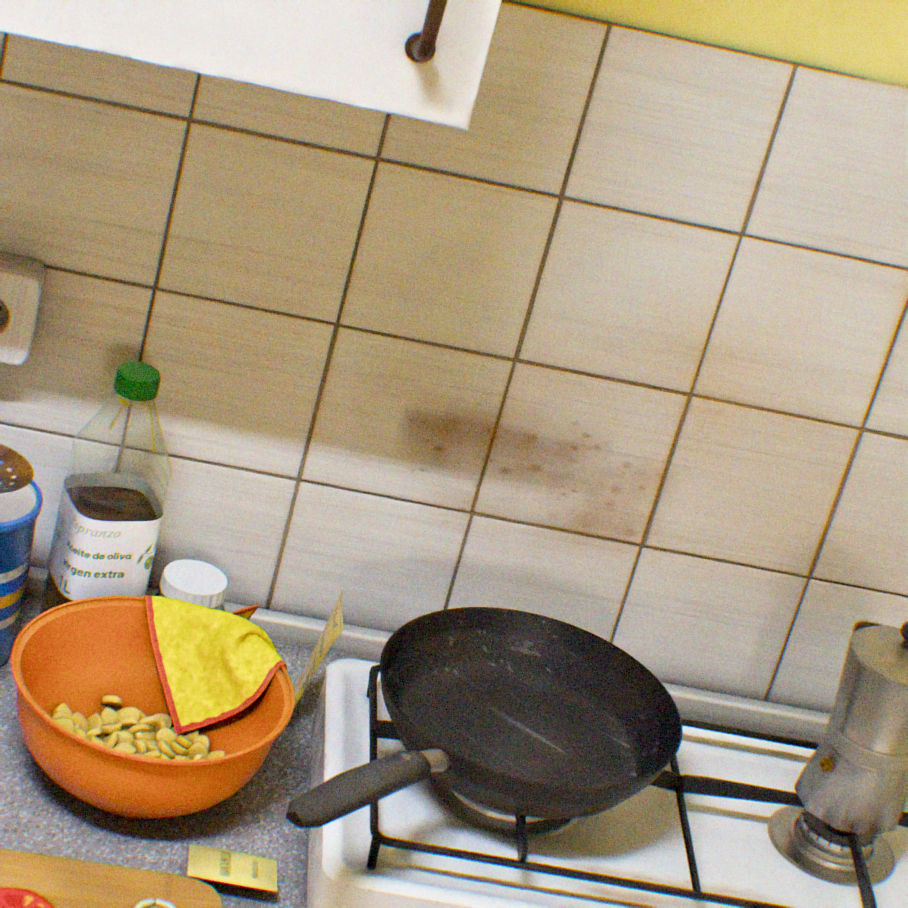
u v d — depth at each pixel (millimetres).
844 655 2341
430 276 2151
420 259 2143
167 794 1960
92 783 1958
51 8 1716
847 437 2234
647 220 2132
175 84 2065
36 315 2118
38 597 2267
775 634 2328
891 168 2116
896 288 2167
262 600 2297
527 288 2159
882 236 2144
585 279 2156
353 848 1947
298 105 2076
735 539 2280
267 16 1723
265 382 2194
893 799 2044
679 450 2236
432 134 2091
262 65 1739
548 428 2222
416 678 2077
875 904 1971
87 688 2110
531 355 2189
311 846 2000
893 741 2010
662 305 2169
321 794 1806
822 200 2128
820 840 2069
